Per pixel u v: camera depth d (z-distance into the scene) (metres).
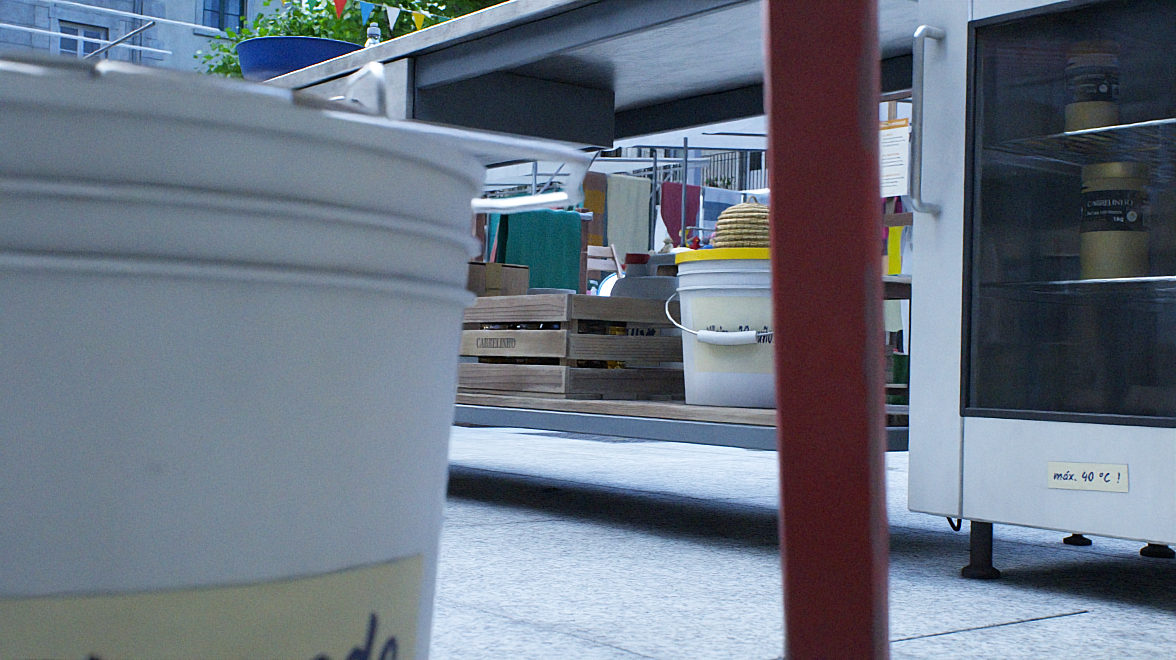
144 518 0.395
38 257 0.376
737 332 2.000
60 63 0.407
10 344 0.379
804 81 0.512
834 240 0.519
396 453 0.465
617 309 2.298
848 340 0.525
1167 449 1.500
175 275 0.394
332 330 0.432
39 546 0.383
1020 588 1.696
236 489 0.411
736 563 1.844
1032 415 1.631
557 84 2.769
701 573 1.746
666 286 2.722
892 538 2.172
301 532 0.428
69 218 0.382
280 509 0.421
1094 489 1.565
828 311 0.525
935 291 1.748
